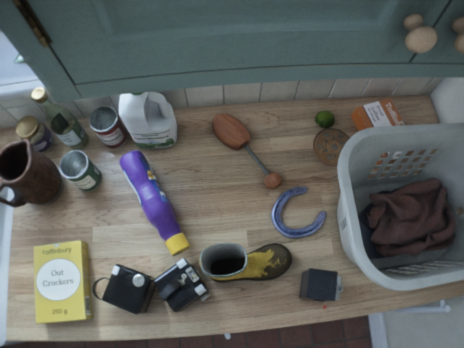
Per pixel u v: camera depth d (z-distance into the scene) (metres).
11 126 0.974
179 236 0.806
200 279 0.752
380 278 0.618
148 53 0.354
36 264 0.801
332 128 0.903
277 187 0.930
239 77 0.412
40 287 0.782
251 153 0.934
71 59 0.345
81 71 0.366
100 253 0.860
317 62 0.396
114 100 0.926
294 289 0.839
